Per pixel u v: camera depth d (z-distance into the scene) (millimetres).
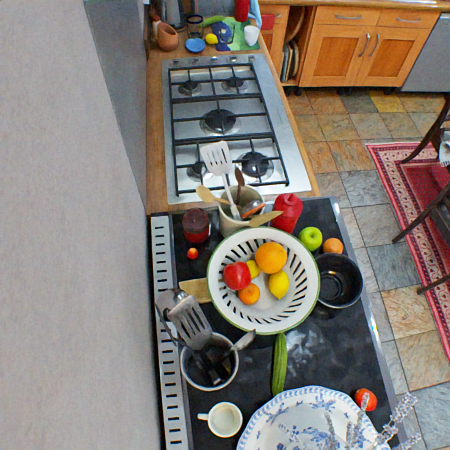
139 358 741
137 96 1157
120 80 836
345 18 2088
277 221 963
